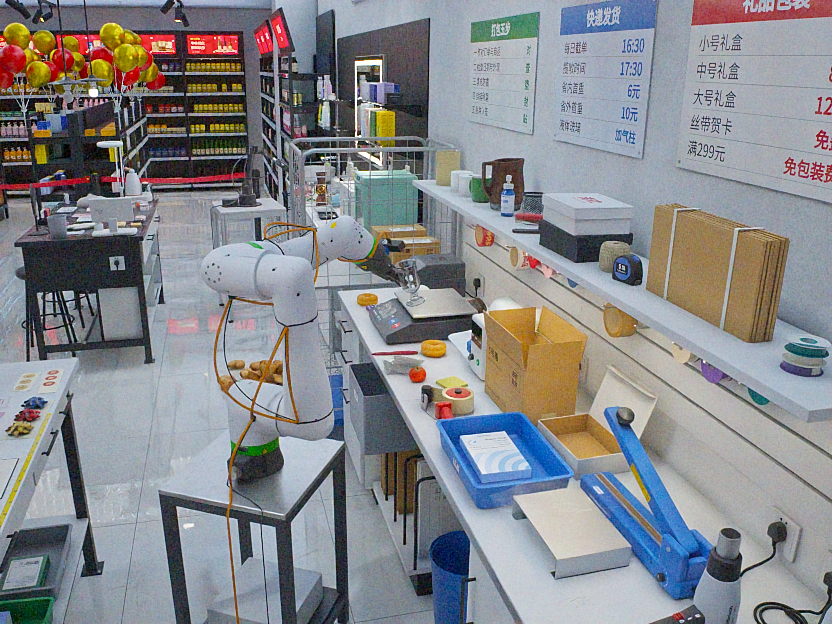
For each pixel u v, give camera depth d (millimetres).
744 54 1533
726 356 1296
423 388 2225
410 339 2722
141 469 3474
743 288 1360
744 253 1350
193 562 2824
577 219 1874
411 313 2727
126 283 4538
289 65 6590
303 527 3061
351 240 2121
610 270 1815
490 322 2198
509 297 2912
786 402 1135
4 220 9059
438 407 2123
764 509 1555
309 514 3152
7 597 2176
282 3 7496
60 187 7110
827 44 1314
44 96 10225
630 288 1696
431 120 3861
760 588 1441
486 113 3055
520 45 2665
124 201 4373
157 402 4175
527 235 2221
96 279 4483
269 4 10274
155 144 11193
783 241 1304
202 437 3790
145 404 4147
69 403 2383
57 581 2225
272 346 5042
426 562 2659
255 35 10329
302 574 2289
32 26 10260
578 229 1888
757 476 1569
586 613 1376
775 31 1438
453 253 3522
